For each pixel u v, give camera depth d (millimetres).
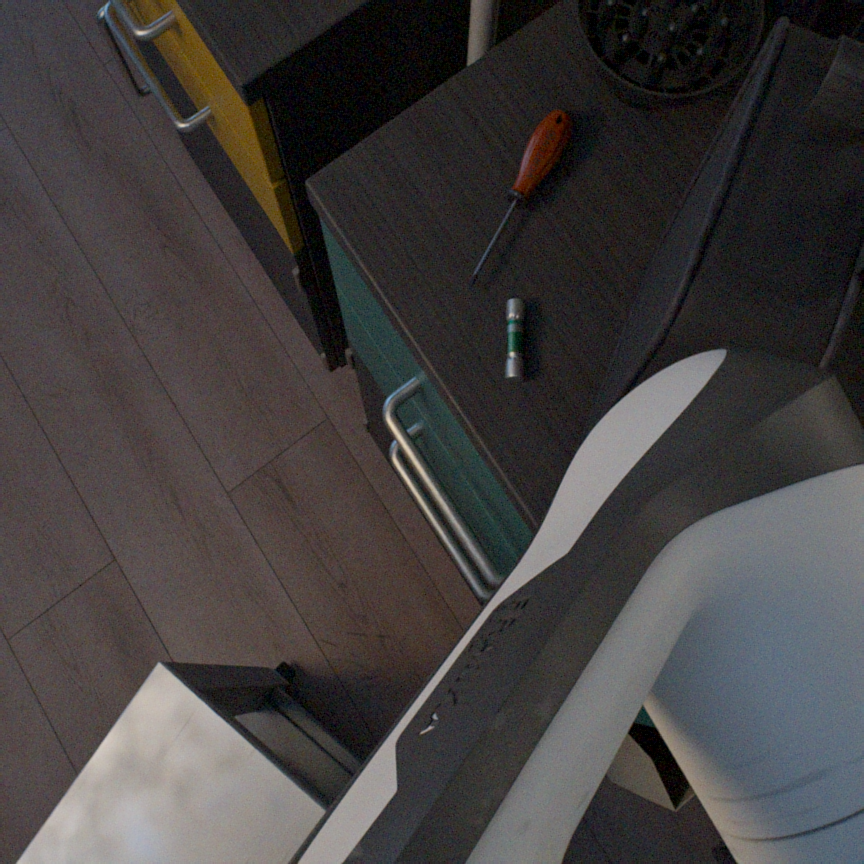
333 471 1499
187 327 1556
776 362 269
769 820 254
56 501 1489
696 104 708
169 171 1622
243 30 724
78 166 1625
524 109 708
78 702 1418
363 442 1510
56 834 766
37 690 1423
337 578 1460
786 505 244
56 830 767
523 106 708
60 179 1619
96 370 1539
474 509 860
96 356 1545
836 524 246
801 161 405
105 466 1502
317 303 1170
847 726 240
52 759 1400
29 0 1701
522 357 653
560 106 708
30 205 1608
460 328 668
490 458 647
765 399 252
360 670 1428
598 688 202
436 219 687
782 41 419
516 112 707
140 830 767
